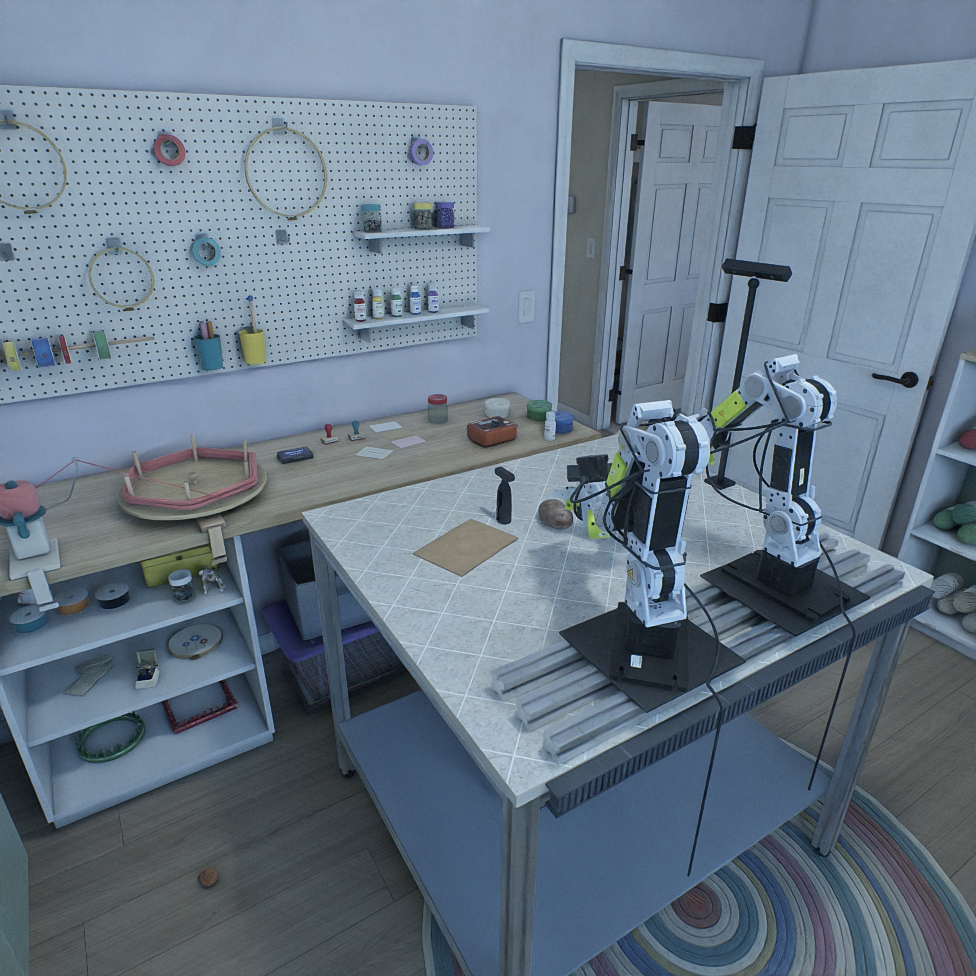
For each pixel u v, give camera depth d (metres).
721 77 2.798
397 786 1.791
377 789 1.782
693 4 2.563
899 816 1.982
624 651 1.161
